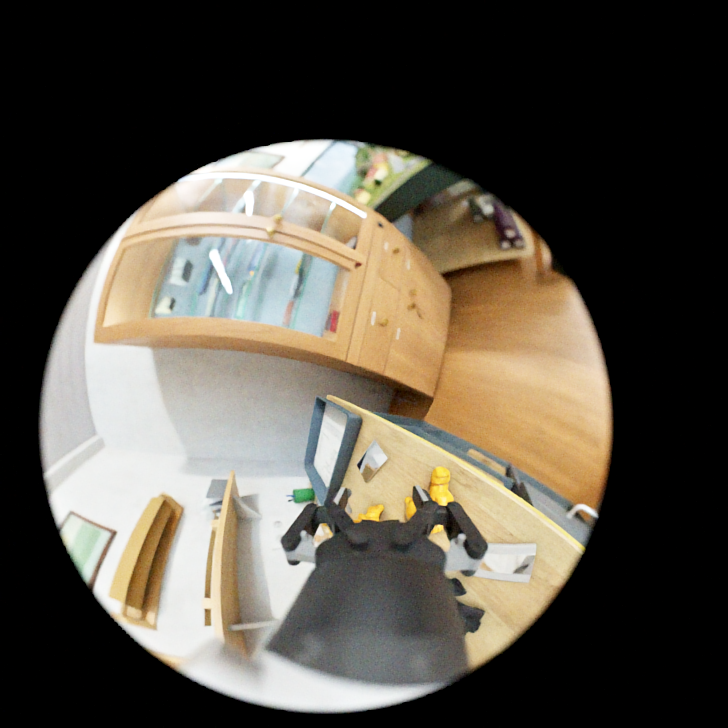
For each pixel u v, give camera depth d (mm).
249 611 181
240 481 704
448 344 719
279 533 482
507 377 397
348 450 374
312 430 586
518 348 302
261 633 128
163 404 538
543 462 210
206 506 429
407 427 569
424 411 943
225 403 715
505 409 425
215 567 183
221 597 130
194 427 676
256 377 735
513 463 366
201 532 360
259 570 321
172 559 208
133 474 372
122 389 352
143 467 451
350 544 70
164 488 435
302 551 75
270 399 817
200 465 695
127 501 246
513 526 60
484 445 536
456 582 85
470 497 123
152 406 503
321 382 900
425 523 70
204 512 402
